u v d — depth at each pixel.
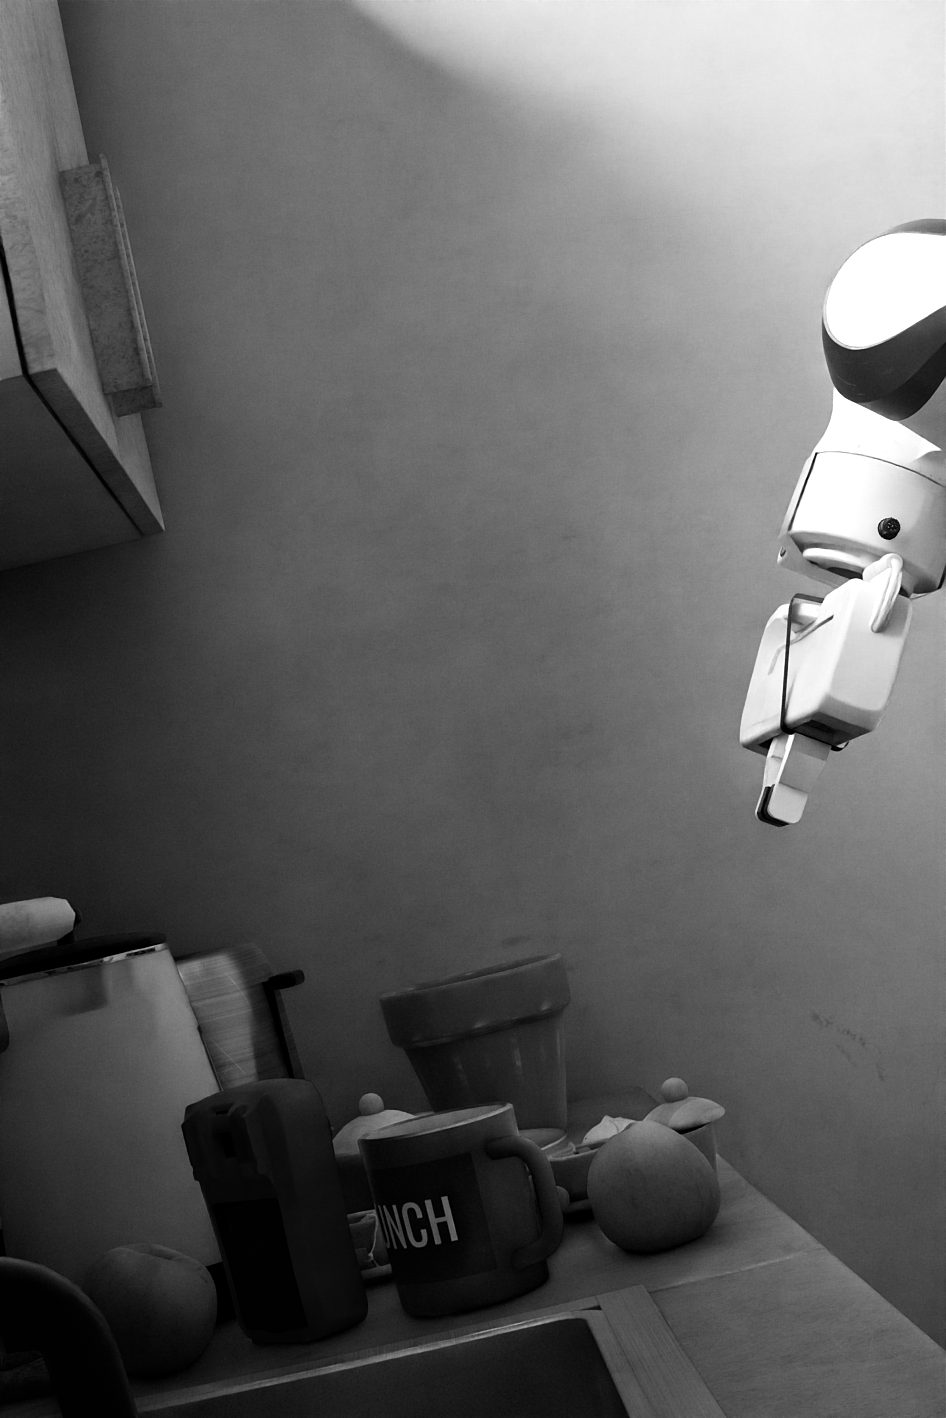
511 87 2.325
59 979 1.459
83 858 2.236
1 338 1.468
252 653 2.262
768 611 2.295
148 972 1.493
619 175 2.324
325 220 2.303
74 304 1.711
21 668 2.248
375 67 2.319
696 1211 1.363
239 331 2.288
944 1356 0.978
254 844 2.247
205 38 2.311
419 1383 1.238
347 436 2.286
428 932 2.249
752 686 1.536
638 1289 1.270
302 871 2.247
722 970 2.263
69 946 1.502
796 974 2.267
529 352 2.303
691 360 2.312
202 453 2.276
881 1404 0.928
